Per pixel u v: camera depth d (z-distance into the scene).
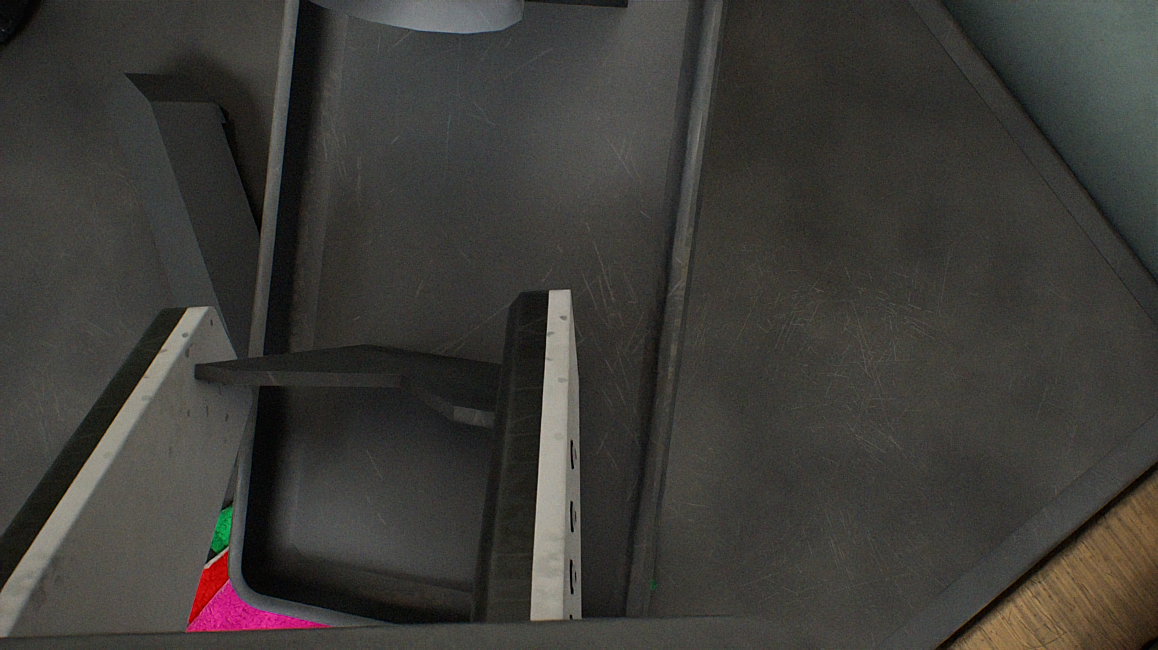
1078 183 0.375
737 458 0.346
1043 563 0.407
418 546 0.170
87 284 0.332
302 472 0.174
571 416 0.111
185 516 0.116
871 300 0.357
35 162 0.335
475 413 0.111
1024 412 0.358
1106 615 0.403
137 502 0.105
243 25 0.347
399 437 0.170
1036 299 0.363
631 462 0.160
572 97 0.160
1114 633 0.403
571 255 0.161
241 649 0.067
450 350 0.167
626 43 0.158
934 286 0.360
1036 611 0.401
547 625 0.067
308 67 0.165
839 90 0.365
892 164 0.364
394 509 0.170
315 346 0.173
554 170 0.162
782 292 0.354
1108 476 0.362
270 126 0.344
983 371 0.358
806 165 0.361
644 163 0.158
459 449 0.167
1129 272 0.372
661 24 0.157
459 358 0.166
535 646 0.065
